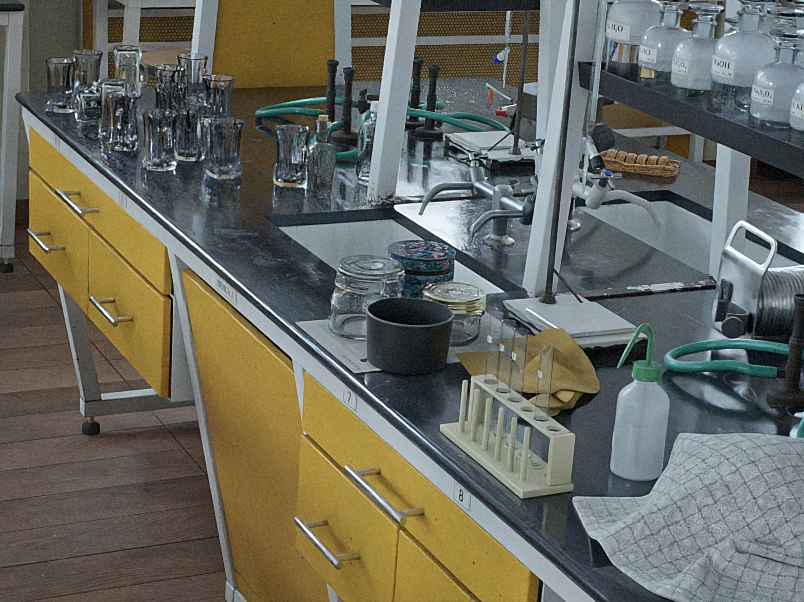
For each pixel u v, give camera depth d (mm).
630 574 1909
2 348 4712
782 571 1904
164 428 4279
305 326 2592
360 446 2448
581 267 2959
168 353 3205
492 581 2133
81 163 3554
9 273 5302
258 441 2949
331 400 2526
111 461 4079
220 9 4031
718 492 1955
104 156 3438
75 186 3614
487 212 2936
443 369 2465
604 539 1944
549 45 3290
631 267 2977
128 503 3877
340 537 2536
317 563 2621
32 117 3865
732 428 2330
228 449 3141
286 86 4160
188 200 3185
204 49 4036
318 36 4155
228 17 4045
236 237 2990
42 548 3652
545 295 2690
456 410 2326
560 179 2637
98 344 4787
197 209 3134
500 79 6657
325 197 3264
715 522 1949
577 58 2650
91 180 3512
